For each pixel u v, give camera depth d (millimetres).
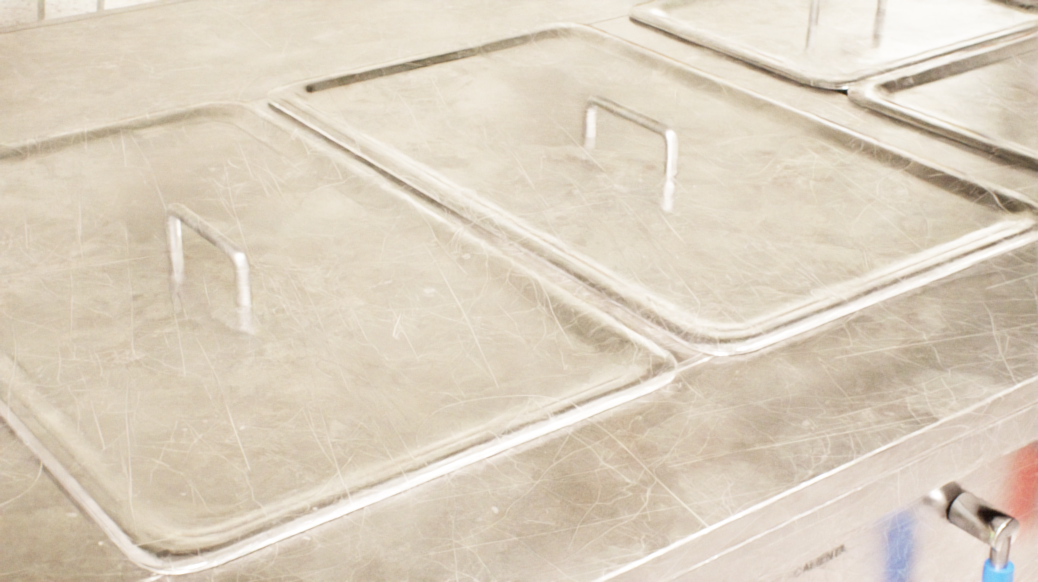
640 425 835
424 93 1271
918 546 941
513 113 1234
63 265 991
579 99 1263
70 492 773
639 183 1116
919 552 945
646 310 939
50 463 789
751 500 776
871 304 958
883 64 1342
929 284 985
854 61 1349
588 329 922
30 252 1006
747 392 867
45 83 1279
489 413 842
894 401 860
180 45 1368
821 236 1042
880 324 938
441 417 838
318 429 826
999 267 1006
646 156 1160
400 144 1175
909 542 934
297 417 836
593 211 1073
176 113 1212
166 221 1001
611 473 795
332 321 930
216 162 1140
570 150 1169
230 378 871
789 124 1219
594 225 1053
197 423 830
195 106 1226
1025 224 1052
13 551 734
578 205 1082
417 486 783
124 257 1002
